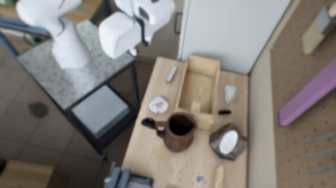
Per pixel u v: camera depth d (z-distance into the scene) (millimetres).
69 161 1722
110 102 1667
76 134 1842
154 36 1991
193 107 886
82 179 1660
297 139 563
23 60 1129
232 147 824
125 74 2211
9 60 2188
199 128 978
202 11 924
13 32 2385
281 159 623
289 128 614
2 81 2055
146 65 2294
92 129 1542
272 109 756
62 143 1792
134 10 424
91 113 1606
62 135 1827
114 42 453
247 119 1025
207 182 860
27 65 1115
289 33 747
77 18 1466
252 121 988
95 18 1610
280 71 756
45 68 1114
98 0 1582
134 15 446
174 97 1056
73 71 1118
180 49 1145
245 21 922
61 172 1674
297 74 633
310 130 516
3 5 1476
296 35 692
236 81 1138
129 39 495
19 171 1359
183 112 818
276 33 919
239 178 878
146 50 2171
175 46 2042
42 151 1746
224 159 915
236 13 899
